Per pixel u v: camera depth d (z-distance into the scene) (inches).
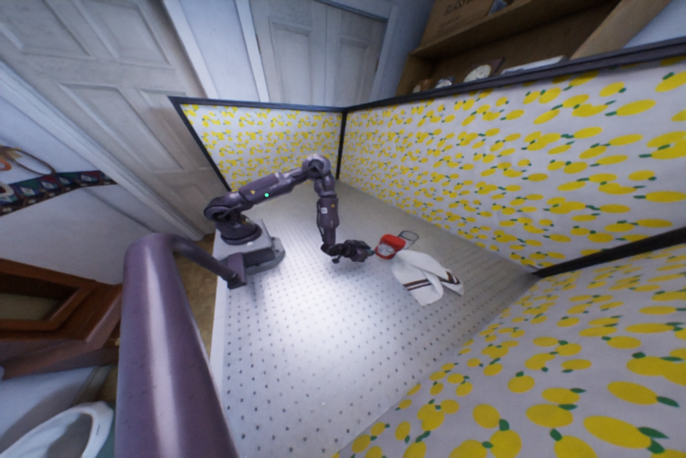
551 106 15.45
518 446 5.47
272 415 10.36
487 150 20.64
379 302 17.21
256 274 20.54
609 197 14.61
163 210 48.58
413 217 34.18
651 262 11.89
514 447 5.49
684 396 4.70
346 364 12.63
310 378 11.91
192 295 42.86
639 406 4.96
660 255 12.18
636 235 14.17
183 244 7.35
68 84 27.99
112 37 26.31
